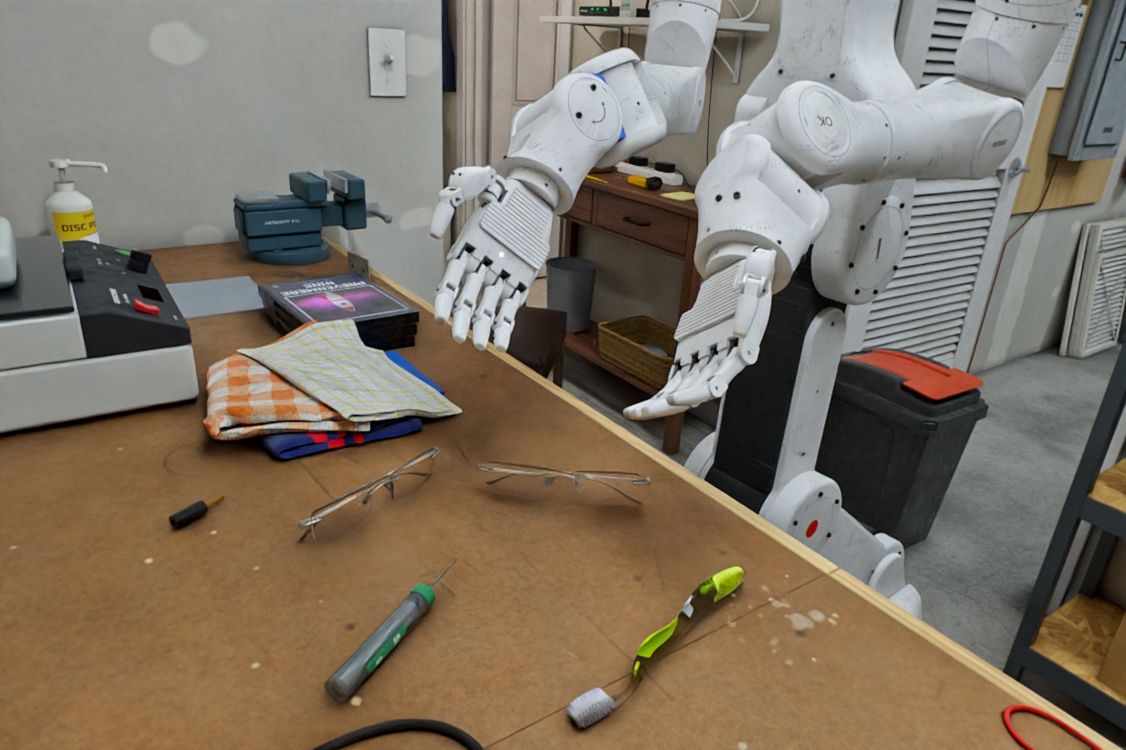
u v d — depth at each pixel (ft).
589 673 1.565
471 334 3.300
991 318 10.940
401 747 1.379
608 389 10.053
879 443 6.795
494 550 1.922
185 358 2.474
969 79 2.823
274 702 1.455
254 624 1.641
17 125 3.727
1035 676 5.732
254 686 1.488
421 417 2.562
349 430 2.323
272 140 4.414
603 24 8.568
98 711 1.414
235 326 3.230
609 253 10.309
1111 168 11.448
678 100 3.066
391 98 4.719
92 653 1.541
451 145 13.321
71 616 1.632
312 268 4.059
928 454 6.507
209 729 1.392
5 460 2.179
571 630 1.677
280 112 4.385
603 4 9.477
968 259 8.894
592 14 8.625
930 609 6.369
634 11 8.118
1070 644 5.492
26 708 1.411
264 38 4.205
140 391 2.436
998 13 2.558
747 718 1.482
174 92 4.053
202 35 4.034
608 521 2.066
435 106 4.897
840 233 3.080
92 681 1.477
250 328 3.218
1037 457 8.958
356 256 3.743
